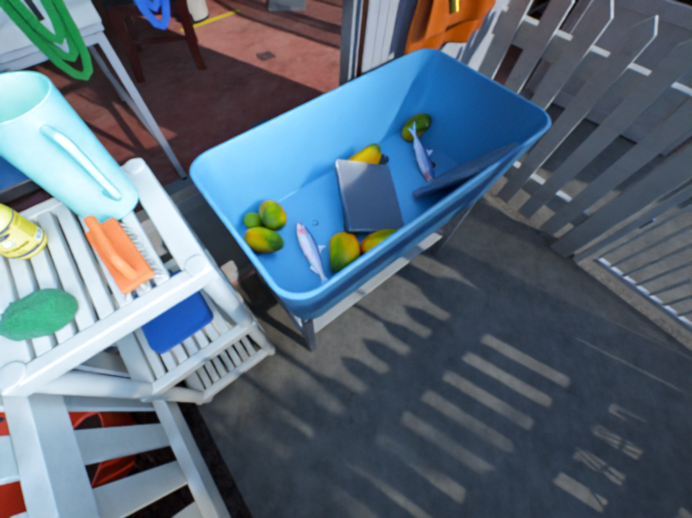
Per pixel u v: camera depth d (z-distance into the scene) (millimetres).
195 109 2084
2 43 950
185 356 830
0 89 444
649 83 949
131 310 499
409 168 1113
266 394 1218
